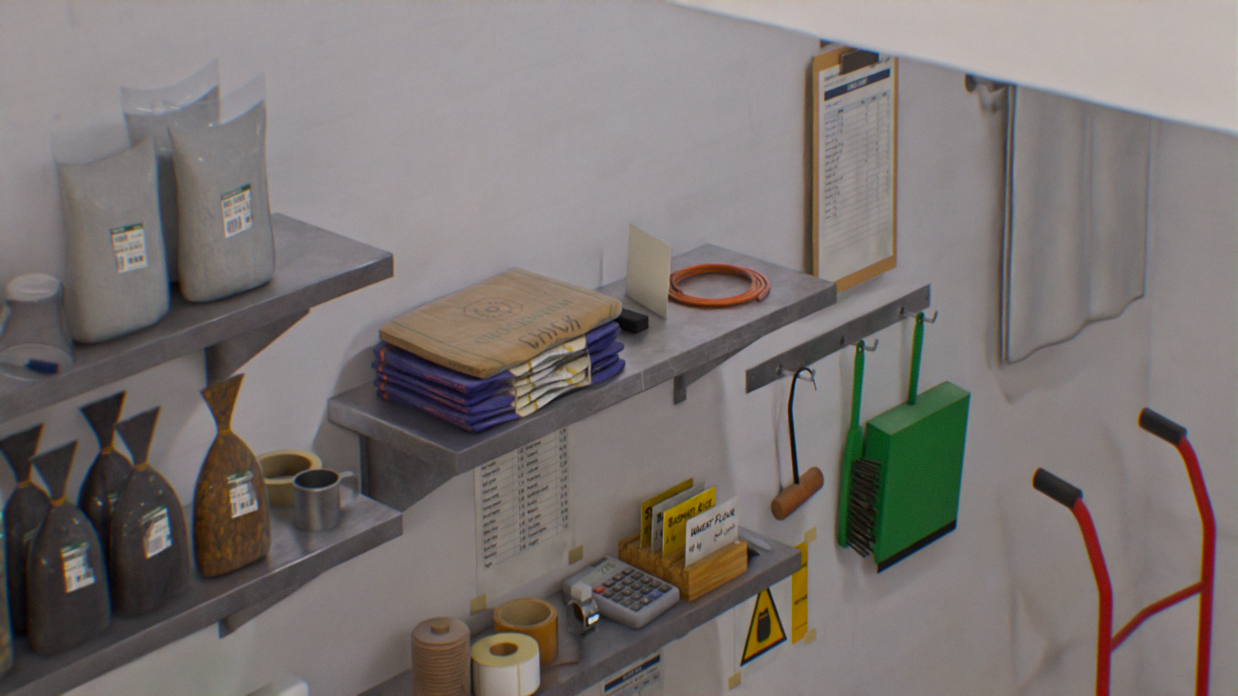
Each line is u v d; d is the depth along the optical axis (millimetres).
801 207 4368
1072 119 4783
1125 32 1827
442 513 3860
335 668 3750
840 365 4512
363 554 3756
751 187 4265
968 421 4821
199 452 3508
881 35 1981
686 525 4009
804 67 4318
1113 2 1830
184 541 3247
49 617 3109
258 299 3240
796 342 4413
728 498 4343
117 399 3263
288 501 3492
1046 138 4755
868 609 4680
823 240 4370
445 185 3764
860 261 4452
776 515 4375
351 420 3629
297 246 3414
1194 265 5146
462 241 3806
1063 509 5104
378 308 3705
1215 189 5081
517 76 3837
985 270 4787
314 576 3422
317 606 3706
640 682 4248
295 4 3512
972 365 4803
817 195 4341
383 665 3819
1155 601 5354
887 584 4711
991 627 4981
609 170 4012
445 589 3889
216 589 3274
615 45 3980
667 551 4062
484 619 3960
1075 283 4864
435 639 3726
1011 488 4959
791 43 4284
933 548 4800
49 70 3243
